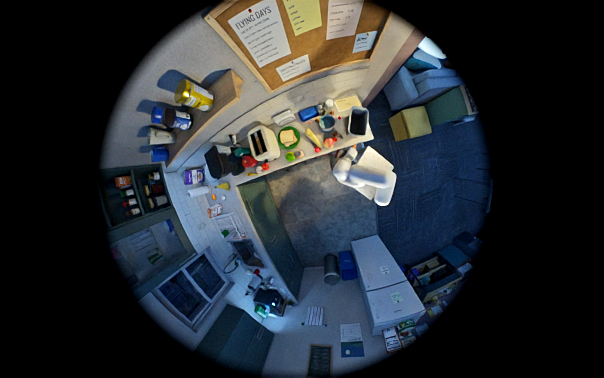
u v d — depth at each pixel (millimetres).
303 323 1014
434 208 1358
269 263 1240
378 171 387
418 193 1419
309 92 594
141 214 445
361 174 440
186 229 894
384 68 408
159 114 220
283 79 427
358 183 486
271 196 1904
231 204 1167
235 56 240
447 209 1265
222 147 792
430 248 1480
